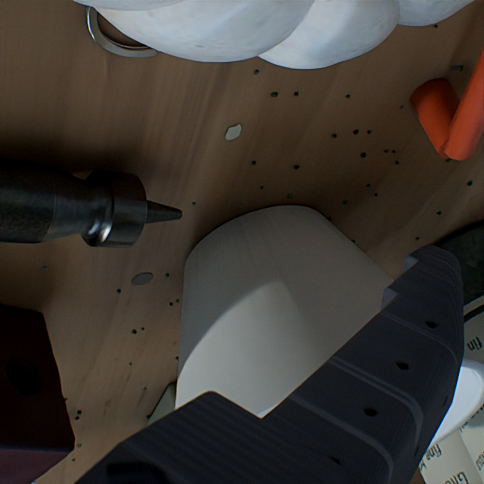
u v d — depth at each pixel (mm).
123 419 430
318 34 161
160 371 402
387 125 307
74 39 233
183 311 321
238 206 316
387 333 126
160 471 87
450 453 458
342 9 155
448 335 127
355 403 114
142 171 285
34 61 235
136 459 88
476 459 364
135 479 88
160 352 387
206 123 276
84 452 447
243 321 286
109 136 267
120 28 169
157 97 260
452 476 455
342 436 109
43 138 259
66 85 246
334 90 283
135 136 271
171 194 300
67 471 460
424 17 163
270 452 92
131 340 371
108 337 363
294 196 324
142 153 278
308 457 93
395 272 396
